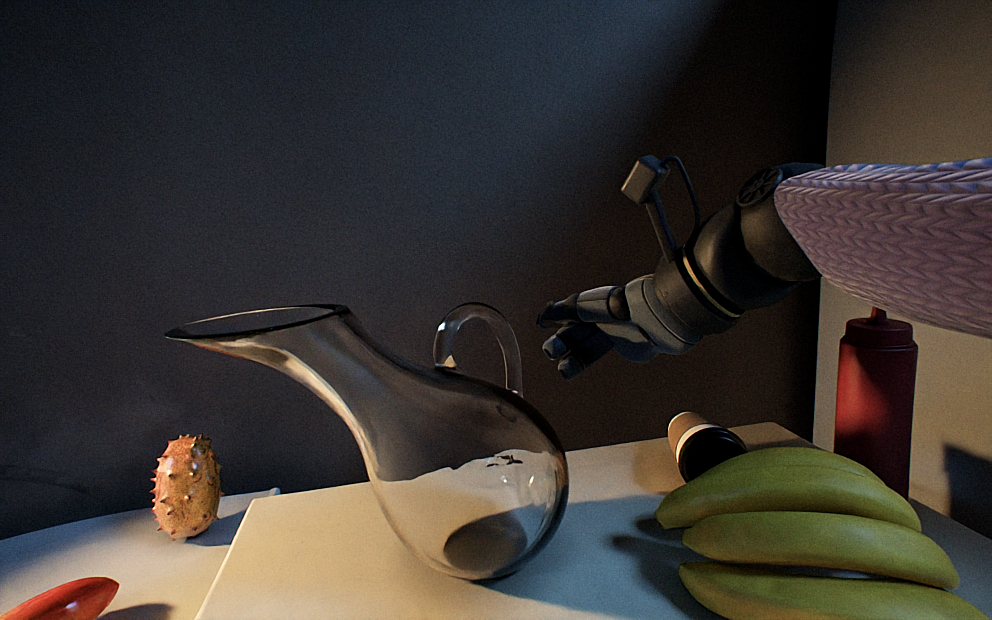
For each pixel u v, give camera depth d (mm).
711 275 339
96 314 744
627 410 924
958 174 216
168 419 785
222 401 795
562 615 390
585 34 804
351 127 765
